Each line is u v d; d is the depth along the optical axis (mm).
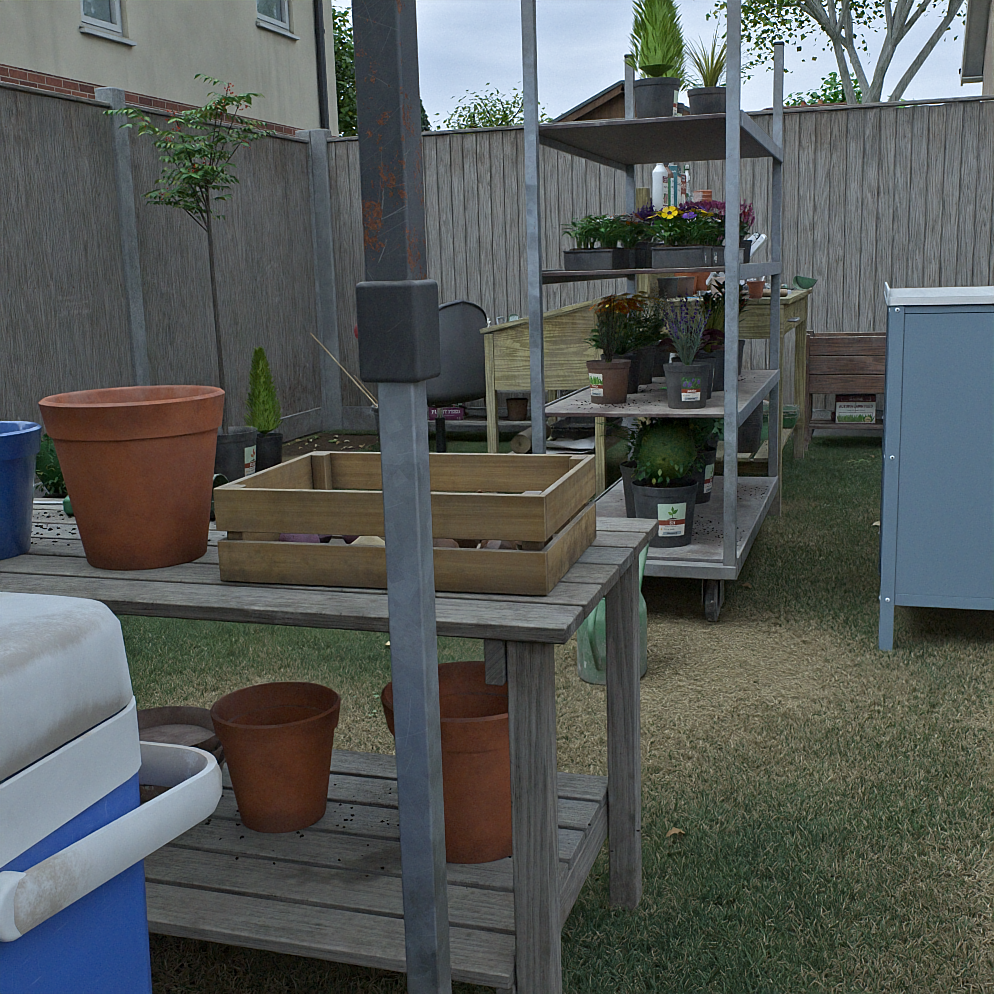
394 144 688
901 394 2914
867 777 2316
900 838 2085
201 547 1625
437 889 786
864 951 1722
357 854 1663
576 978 1683
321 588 1454
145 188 5758
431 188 7182
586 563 1544
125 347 5643
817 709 2666
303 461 1697
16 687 513
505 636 1286
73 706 548
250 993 1693
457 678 1765
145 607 1420
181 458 1548
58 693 539
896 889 1894
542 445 3286
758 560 3975
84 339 5347
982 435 2880
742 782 2294
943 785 2259
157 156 5839
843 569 3820
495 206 7087
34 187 5011
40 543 1747
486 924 1477
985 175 6262
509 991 1383
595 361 3514
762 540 4283
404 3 680
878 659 2976
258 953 1779
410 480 730
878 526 4440
